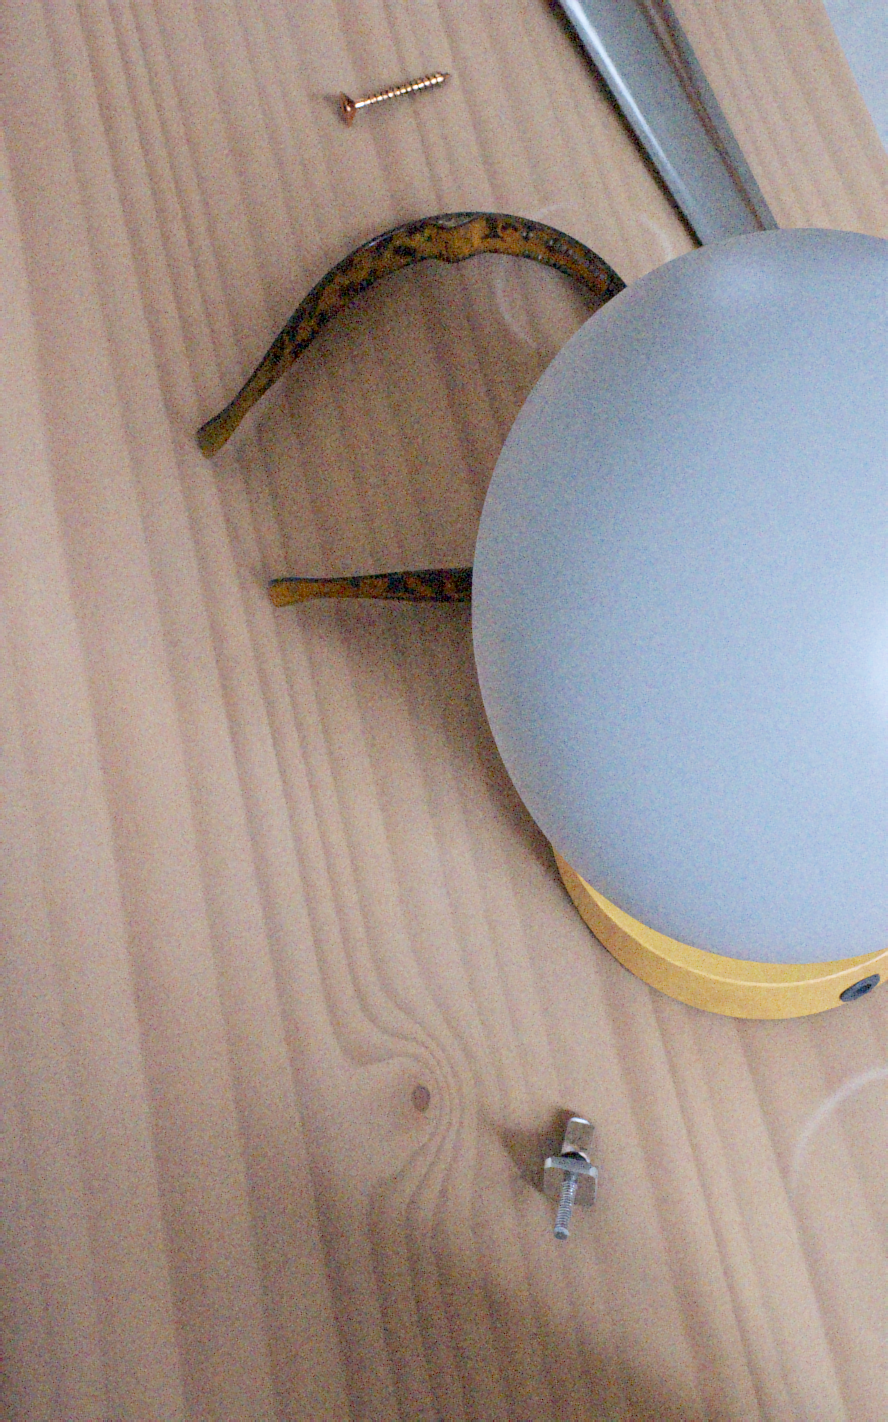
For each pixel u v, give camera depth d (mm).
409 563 494
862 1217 415
